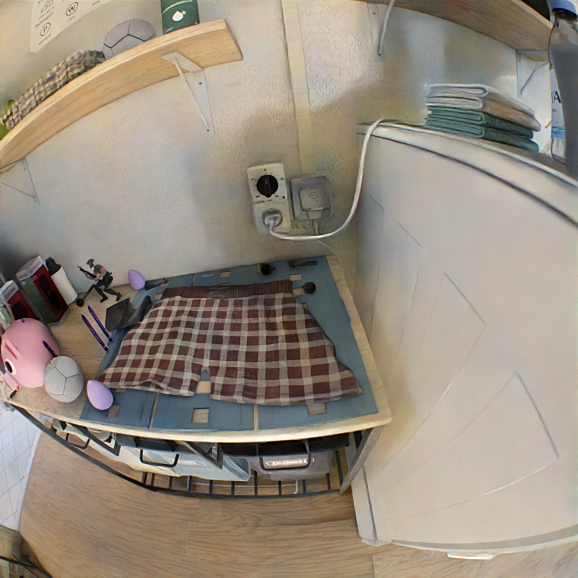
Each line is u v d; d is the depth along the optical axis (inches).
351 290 27.88
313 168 19.24
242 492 34.89
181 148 17.70
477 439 6.40
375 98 15.98
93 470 34.96
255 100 15.95
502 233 5.33
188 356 15.36
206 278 23.16
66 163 16.13
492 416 5.81
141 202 20.09
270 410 12.51
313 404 12.70
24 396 12.54
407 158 10.01
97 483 32.70
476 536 4.62
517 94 13.36
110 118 14.77
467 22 9.03
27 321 12.27
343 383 12.99
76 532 21.58
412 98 15.72
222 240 23.29
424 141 8.20
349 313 17.83
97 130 15.12
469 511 5.68
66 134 14.39
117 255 23.08
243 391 13.10
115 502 30.22
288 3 10.31
